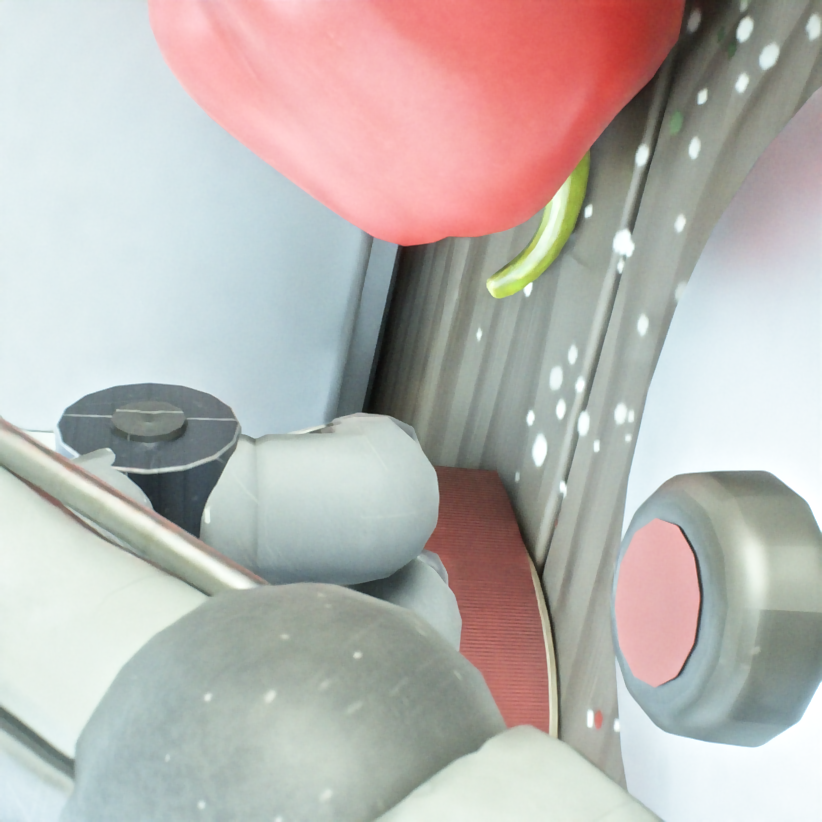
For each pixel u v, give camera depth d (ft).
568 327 0.924
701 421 0.719
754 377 0.678
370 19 0.711
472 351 1.049
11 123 0.955
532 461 0.952
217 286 1.032
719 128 0.792
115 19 0.952
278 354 1.062
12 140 0.959
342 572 0.430
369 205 0.822
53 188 0.977
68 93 0.959
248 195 1.016
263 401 1.071
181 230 1.011
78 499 0.279
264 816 0.226
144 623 0.256
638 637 0.555
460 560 0.914
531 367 0.965
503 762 0.234
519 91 0.730
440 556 0.911
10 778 0.248
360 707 0.234
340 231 1.044
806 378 0.639
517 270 0.924
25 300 0.997
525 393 0.969
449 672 0.248
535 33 0.718
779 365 0.661
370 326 1.184
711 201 0.793
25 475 0.285
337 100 0.747
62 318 1.008
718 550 0.520
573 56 0.727
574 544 0.894
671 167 0.832
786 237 0.672
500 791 0.228
